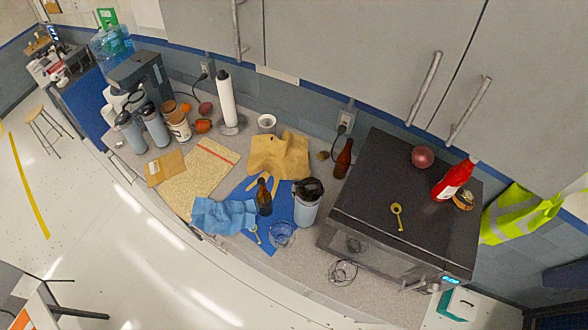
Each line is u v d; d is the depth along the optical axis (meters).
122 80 0.902
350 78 0.480
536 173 0.342
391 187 0.686
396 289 0.758
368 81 0.461
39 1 1.799
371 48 0.404
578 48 0.169
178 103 1.312
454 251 0.558
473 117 0.374
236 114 1.154
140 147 1.041
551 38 0.191
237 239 0.873
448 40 0.309
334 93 0.931
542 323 1.068
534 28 0.201
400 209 0.637
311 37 0.452
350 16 0.377
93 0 1.231
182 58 1.249
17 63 2.582
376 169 0.722
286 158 1.029
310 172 1.041
